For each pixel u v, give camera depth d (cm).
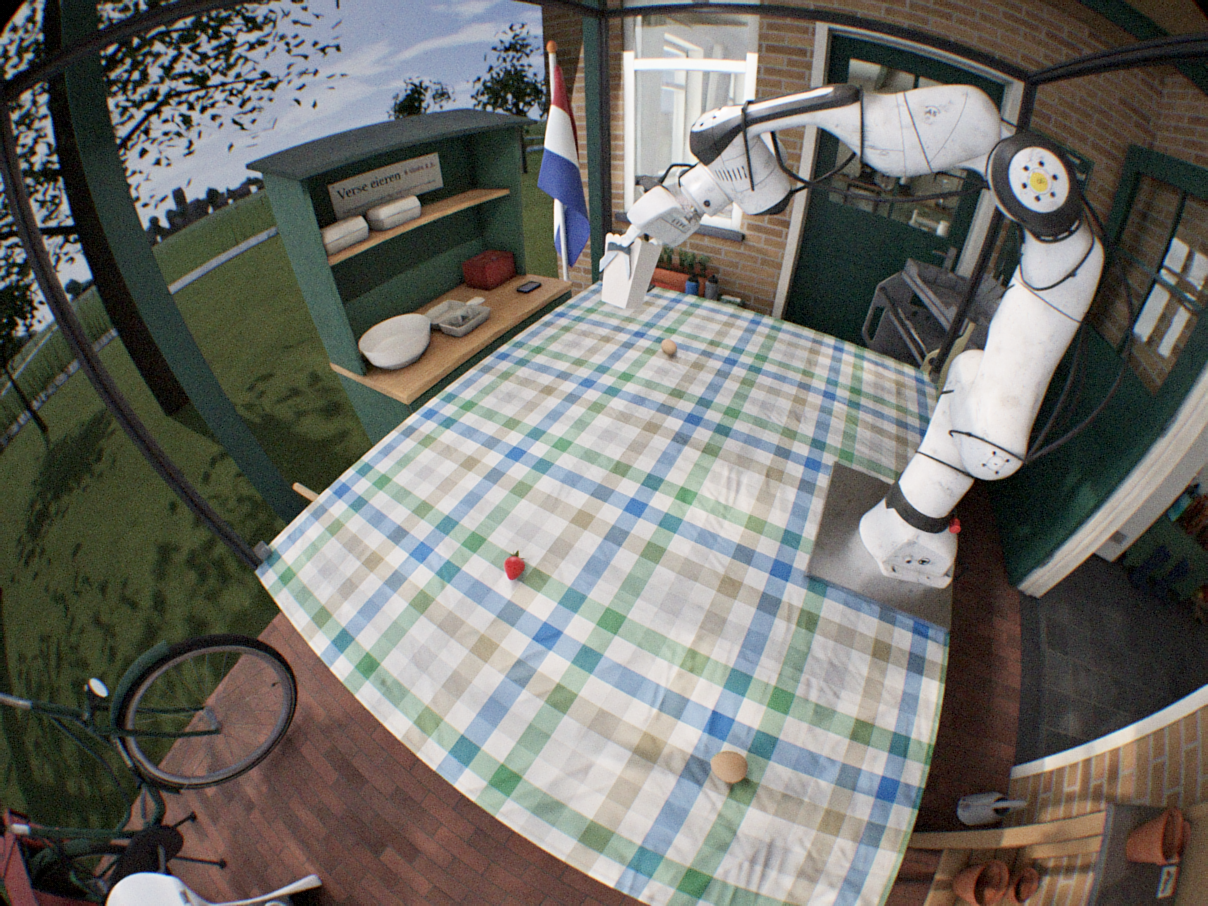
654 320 130.0
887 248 173.8
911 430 93.4
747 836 39.8
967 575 148.1
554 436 92.7
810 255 200.7
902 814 37.7
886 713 49.2
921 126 28.7
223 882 57.7
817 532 71.8
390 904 72.2
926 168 33.2
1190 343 43.3
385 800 97.8
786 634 60.3
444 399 103.4
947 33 76.9
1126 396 79.5
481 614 63.9
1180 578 90.1
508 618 63.6
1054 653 112.2
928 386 107.8
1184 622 87.9
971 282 85.3
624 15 79.9
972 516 170.6
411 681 55.4
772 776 45.4
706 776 46.3
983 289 130.8
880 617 60.5
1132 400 76.1
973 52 43.4
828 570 66.1
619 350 117.2
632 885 36.1
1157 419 62.3
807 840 38.1
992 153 25.9
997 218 69.4
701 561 70.4
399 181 106.5
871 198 40.5
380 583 67.1
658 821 42.3
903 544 60.4
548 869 87.2
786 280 208.3
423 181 114.1
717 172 49.5
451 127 90.0
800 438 91.4
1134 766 32.5
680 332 124.5
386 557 70.9
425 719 51.5
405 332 120.1
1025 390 34.9
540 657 59.1
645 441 91.1
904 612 59.2
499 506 79.3
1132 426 75.9
